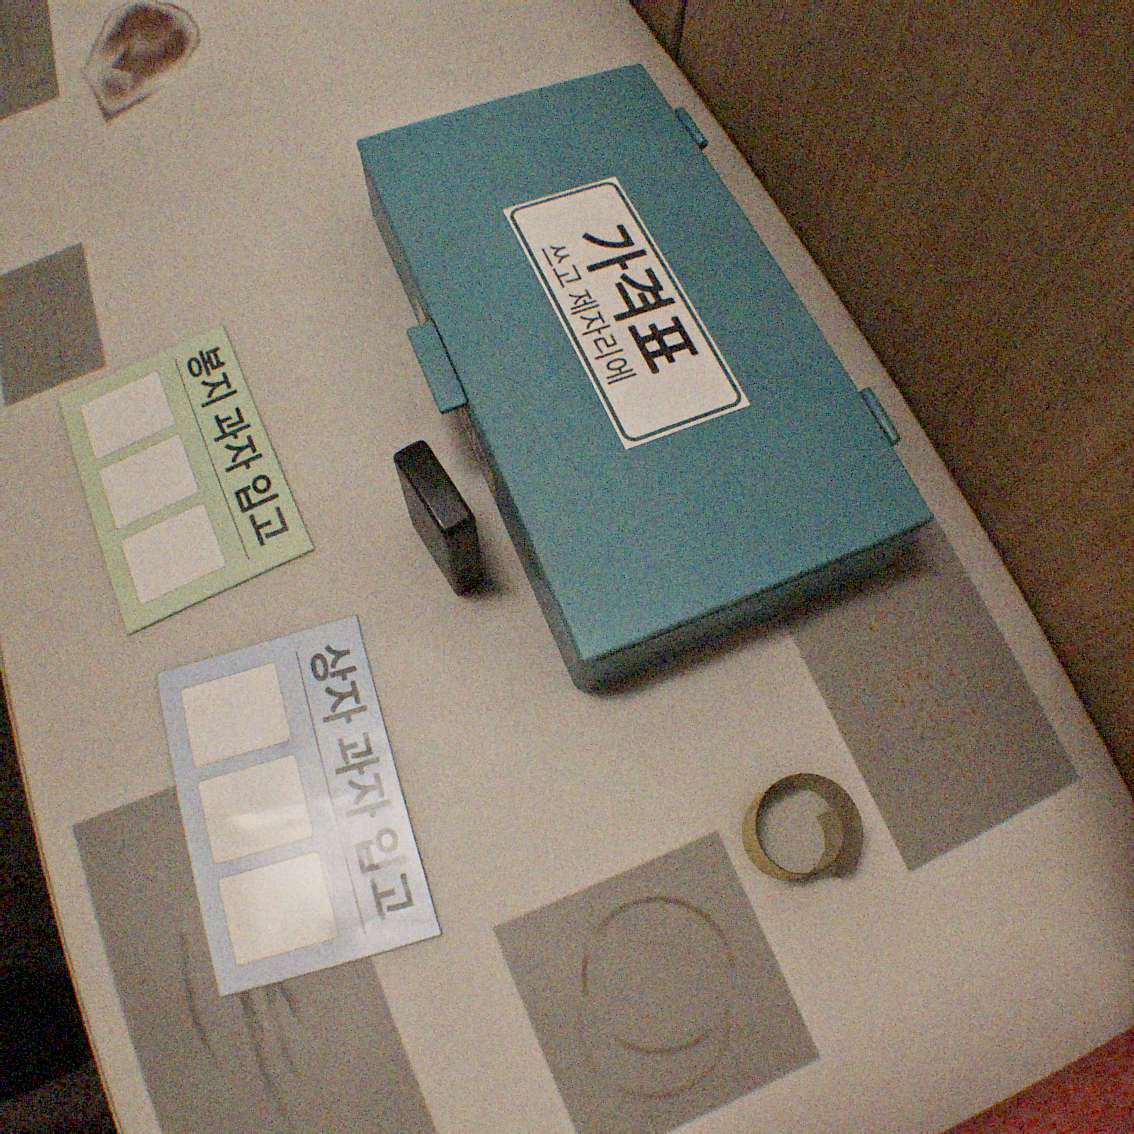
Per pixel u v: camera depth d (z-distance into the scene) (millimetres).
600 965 311
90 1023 297
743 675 350
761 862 314
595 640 307
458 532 311
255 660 346
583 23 484
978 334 337
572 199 376
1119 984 309
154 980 304
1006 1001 307
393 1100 293
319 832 324
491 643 353
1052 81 253
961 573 368
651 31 485
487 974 309
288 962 307
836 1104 295
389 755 335
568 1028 303
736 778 336
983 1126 275
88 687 342
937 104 306
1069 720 346
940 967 312
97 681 343
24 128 453
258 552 362
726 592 314
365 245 421
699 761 338
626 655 318
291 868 319
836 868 324
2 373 394
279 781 330
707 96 461
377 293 411
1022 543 357
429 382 343
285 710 339
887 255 373
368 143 387
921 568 368
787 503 327
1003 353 327
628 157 386
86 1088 1027
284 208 430
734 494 327
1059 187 269
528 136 390
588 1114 293
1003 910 319
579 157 385
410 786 332
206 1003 302
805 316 357
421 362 346
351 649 349
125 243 421
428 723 341
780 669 351
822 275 421
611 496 326
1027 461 337
